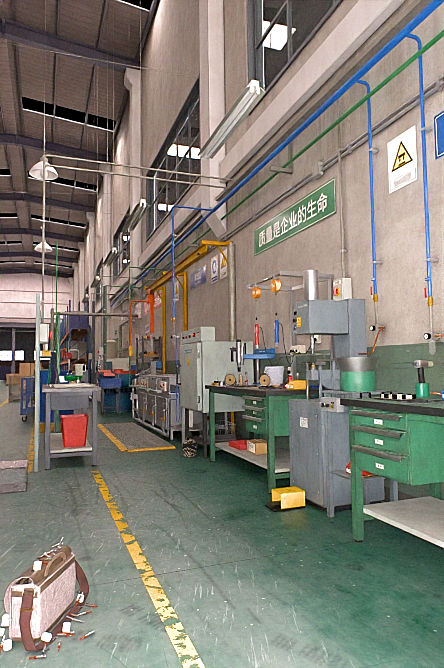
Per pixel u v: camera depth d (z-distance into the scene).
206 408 5.611
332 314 3.728
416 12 3.266
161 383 7.428
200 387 5.606
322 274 4.247
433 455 2.523
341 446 3.506
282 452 4.758
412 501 2.997
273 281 4.244
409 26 3.183
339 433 3.507
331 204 4.417
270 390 4.046
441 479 2.532
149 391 8.402
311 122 4.396
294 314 3.958
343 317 3.762
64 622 1.996
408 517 2.684
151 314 9.795
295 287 4.881
